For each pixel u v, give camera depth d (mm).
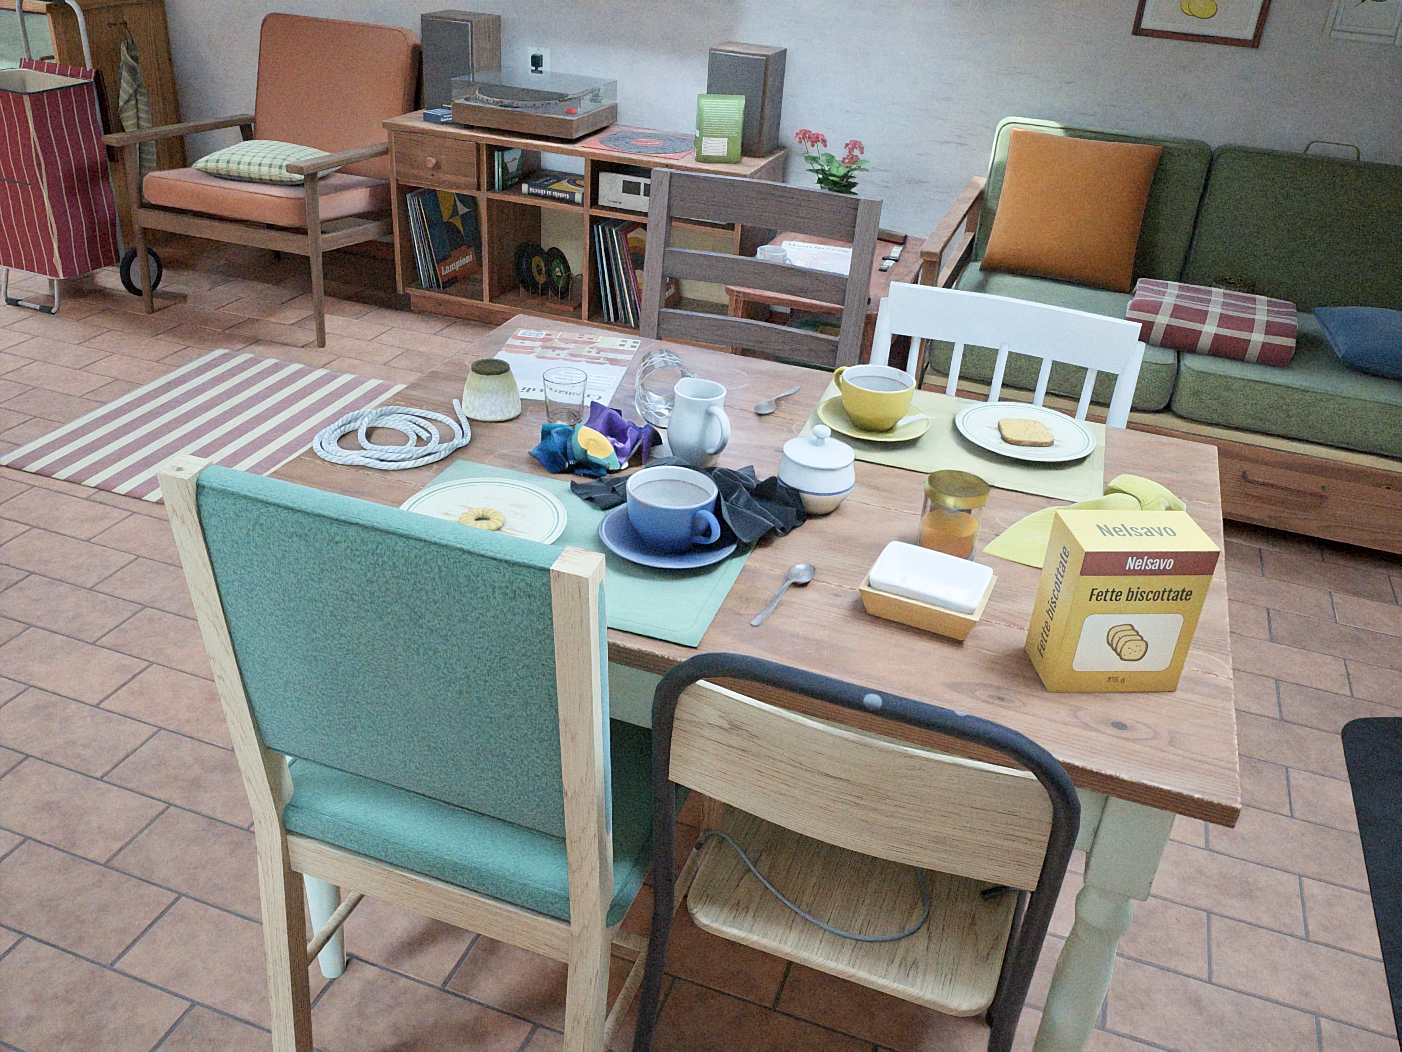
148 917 1767
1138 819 1099
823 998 1718
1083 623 1102
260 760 1265
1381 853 2047
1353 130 3299
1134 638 1116
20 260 3828
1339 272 3268
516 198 3755
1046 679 1144
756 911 1262
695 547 1313
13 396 3307
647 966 1280
